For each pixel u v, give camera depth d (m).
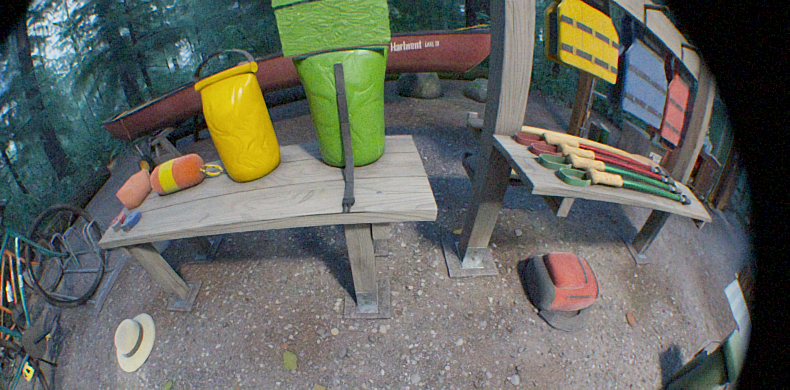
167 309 1.013
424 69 1.654
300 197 0.619
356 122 0.571
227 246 1.245
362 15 0.381
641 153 1.161
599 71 0.374
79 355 0.855
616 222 1.005
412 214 0.550
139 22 3.744
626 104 0.404
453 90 2.848
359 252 0.700
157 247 1.256
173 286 0.950
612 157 0.459
